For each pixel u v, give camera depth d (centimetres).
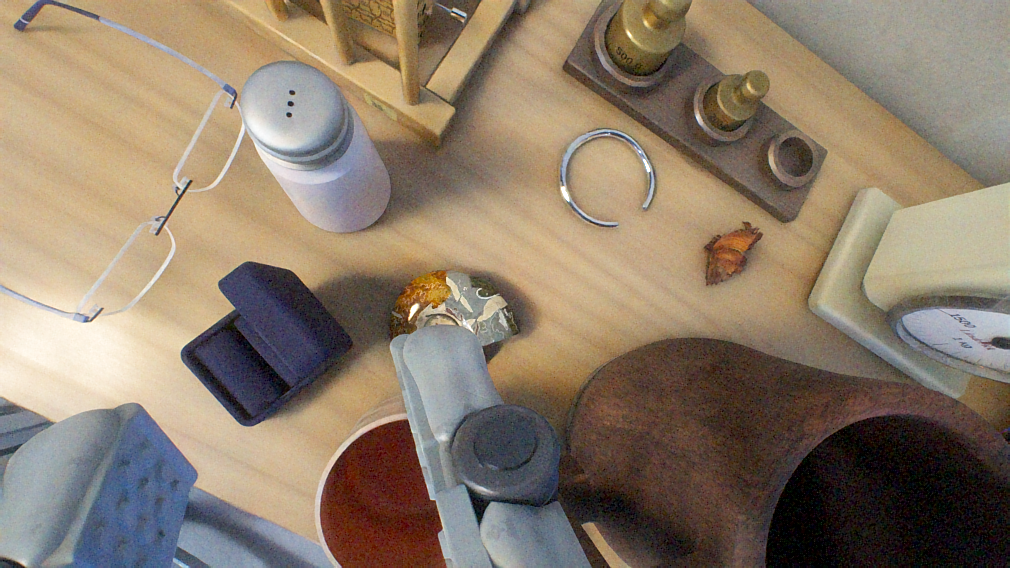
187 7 26.6
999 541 15.6
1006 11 27.8
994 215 25.8
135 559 5.3
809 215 34.6
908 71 33.9
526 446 5.3
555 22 31.2
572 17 31.5
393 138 28.7
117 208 25.5
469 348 6.7
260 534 103.4
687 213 32.6
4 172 24.5
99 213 25.3
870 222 33.5
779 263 33.9
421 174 28.9
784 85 34.7
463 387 6.1
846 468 21.3
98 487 5.2
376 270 28.1
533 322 30.0
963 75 32.2
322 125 17.4
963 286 26.1
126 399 25.2
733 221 33.3
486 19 28.5
